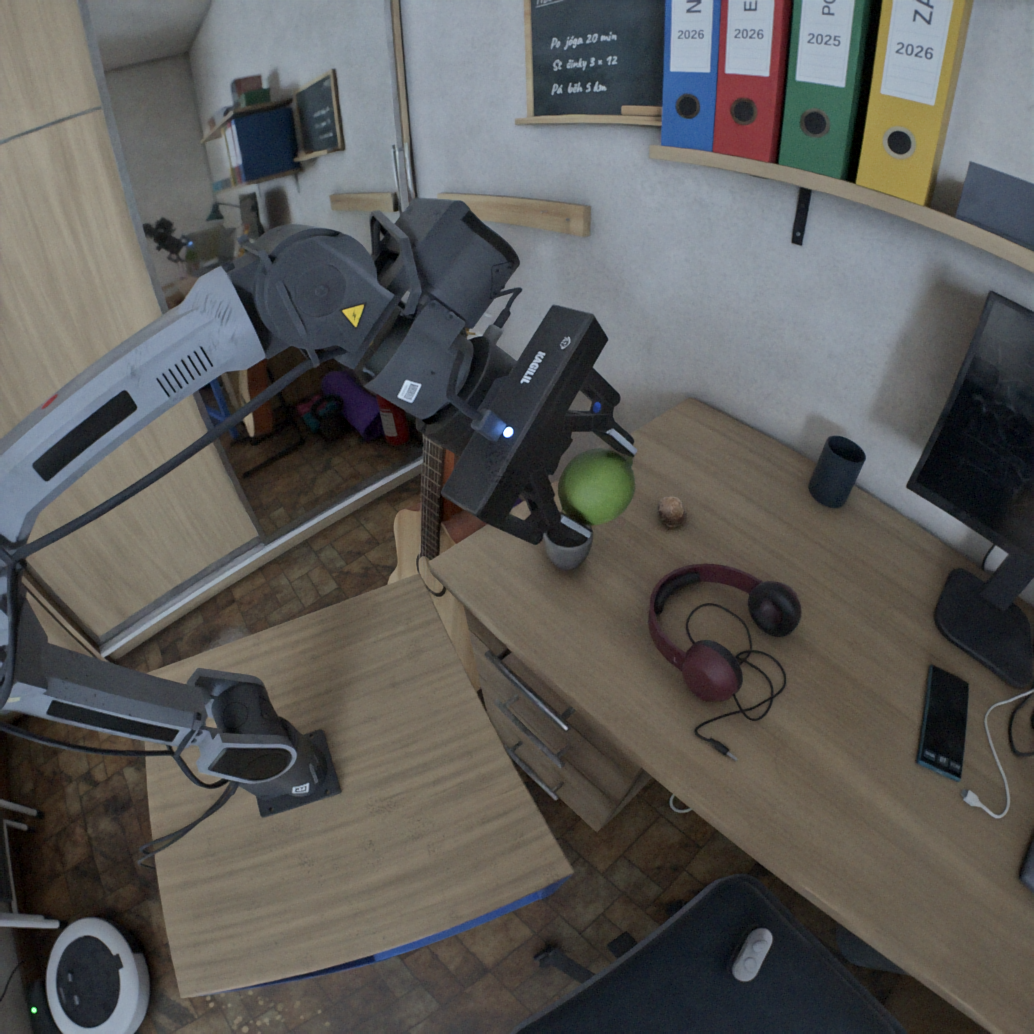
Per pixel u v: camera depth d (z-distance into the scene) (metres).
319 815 0.417
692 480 0.770
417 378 0.265
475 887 0.371
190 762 0.442
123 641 1.280
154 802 0.399
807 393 0.769
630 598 0.608
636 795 1.064
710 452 0.824
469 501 0.248
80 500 1.028
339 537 1.731
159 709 0.268
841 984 0.376
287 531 1.636
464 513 0.975
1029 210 0.220
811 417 0.786
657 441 0.848
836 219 0.558
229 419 0.200
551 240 1.031
